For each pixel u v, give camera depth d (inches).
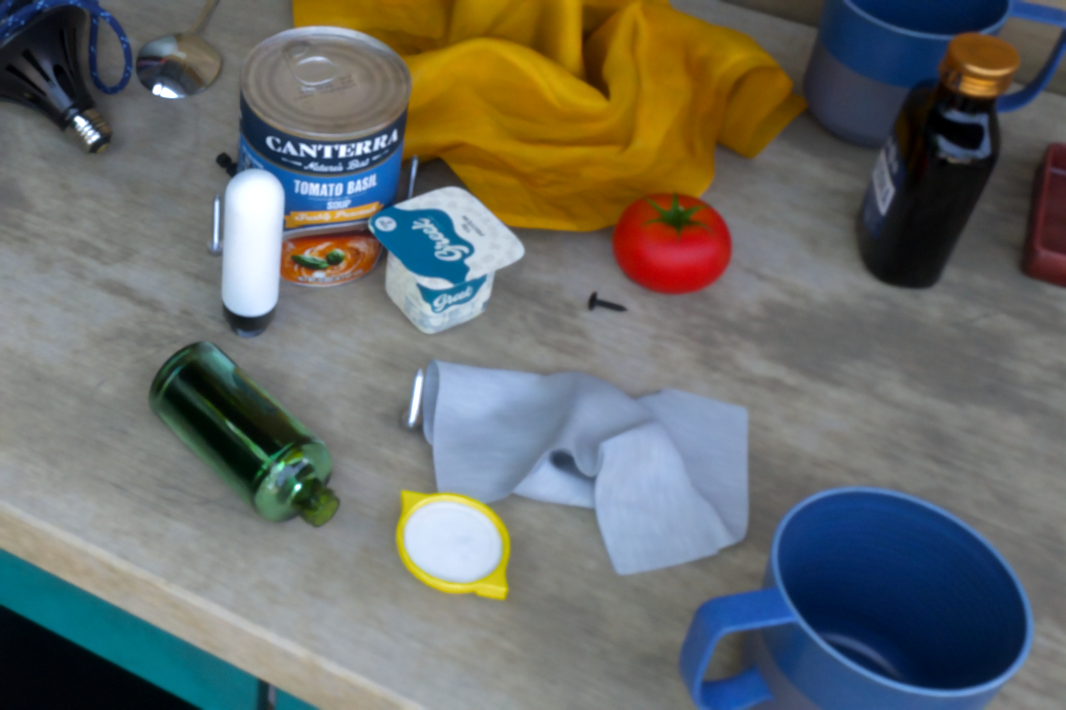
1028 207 36.11
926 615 26.68
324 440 31.71
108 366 33.18
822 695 24.71
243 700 34.83
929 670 26.97
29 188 37.12
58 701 58.76
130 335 33.79
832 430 31.72
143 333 33.82
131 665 36.52
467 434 31.55
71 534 30.23
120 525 30.35
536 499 30.46
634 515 30.00
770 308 34.04
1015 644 24.37
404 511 29.36
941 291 34.33
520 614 28.85
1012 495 30.59
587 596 29.10
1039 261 34.14
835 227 35.75
